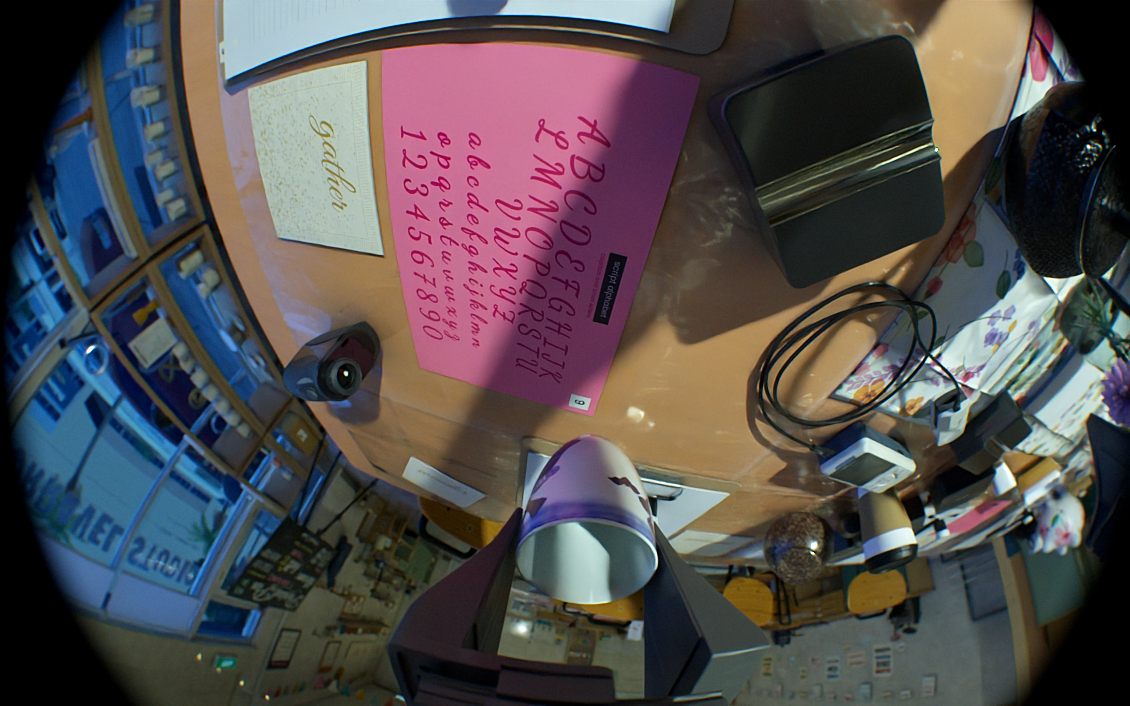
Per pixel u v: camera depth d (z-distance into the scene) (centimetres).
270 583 105.0
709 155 13.0
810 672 245.1
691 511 36.8
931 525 35.9
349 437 45.9
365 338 24.3
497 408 29.7
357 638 372.1
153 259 76.4
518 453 34.9
